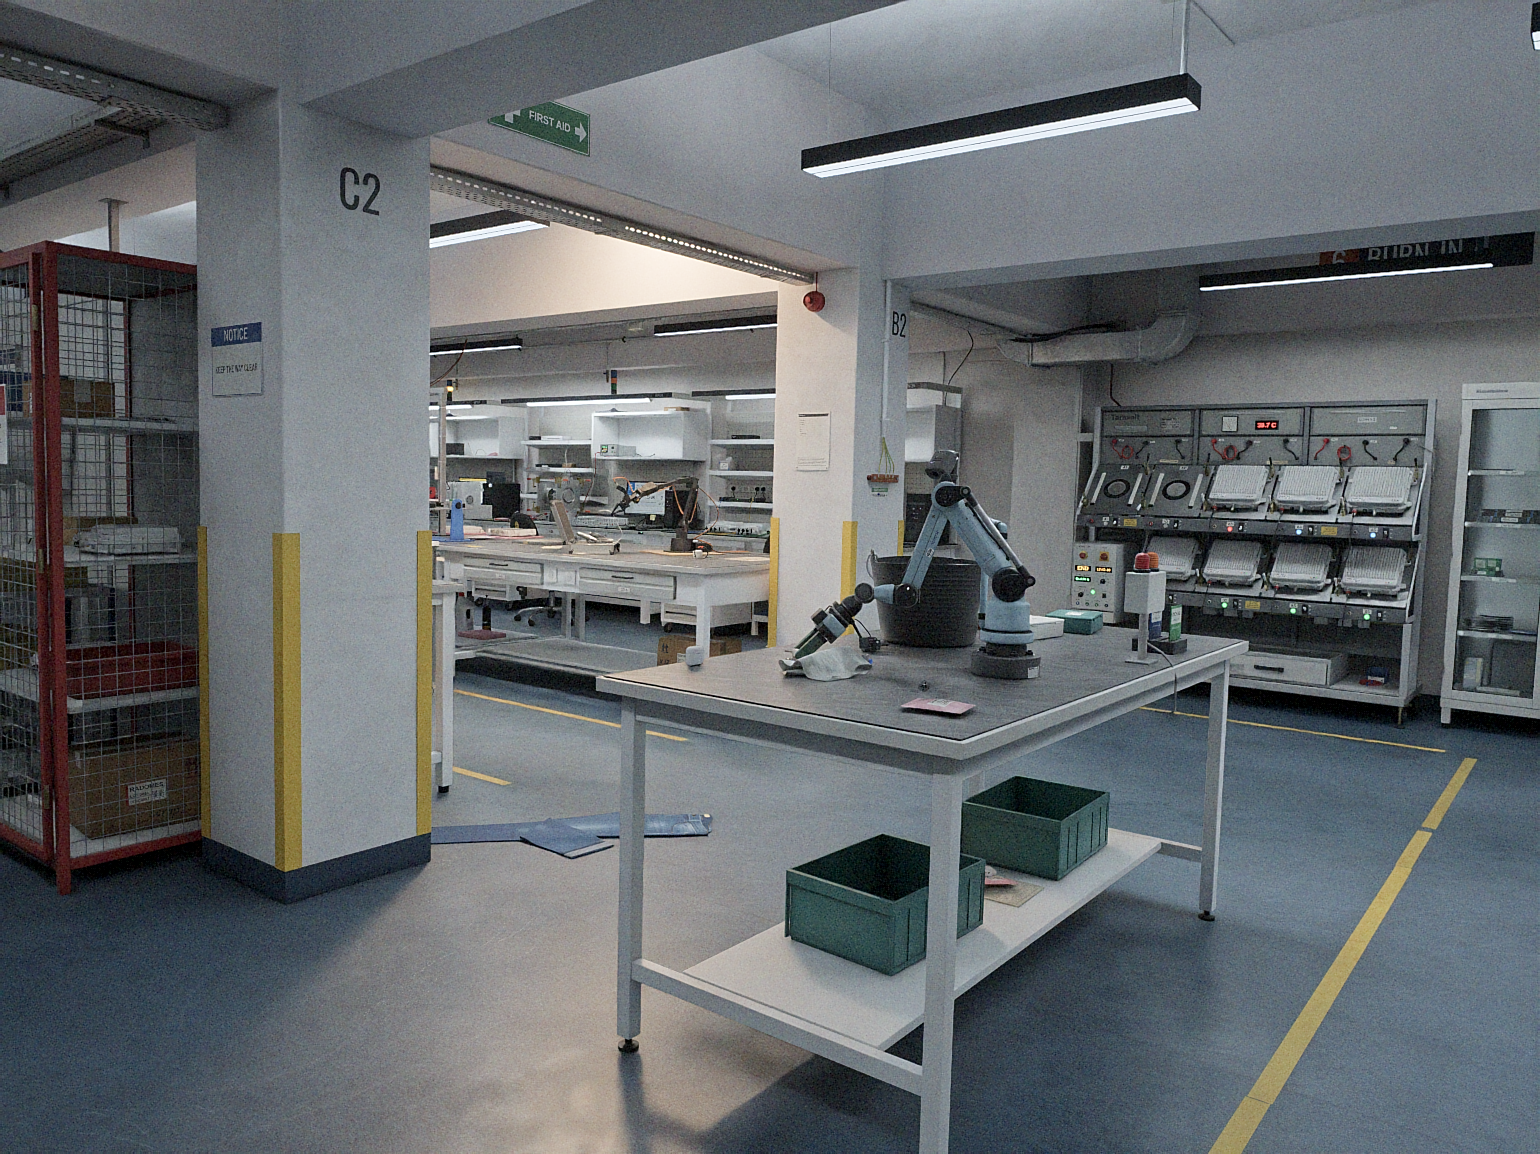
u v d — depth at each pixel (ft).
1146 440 24.483
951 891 6.511
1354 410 21.910
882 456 18.893
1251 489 22.297
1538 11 9.086
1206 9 13.922
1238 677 22.249
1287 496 21.840
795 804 14.635
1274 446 22.885
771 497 31.895
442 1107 7.420
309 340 10.639
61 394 11.893
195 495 11.712
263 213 10.519
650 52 8.917
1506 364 21.218
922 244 17.987
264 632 10.850
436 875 11.713
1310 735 19.658
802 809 14.419
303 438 10.656
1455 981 9.756
